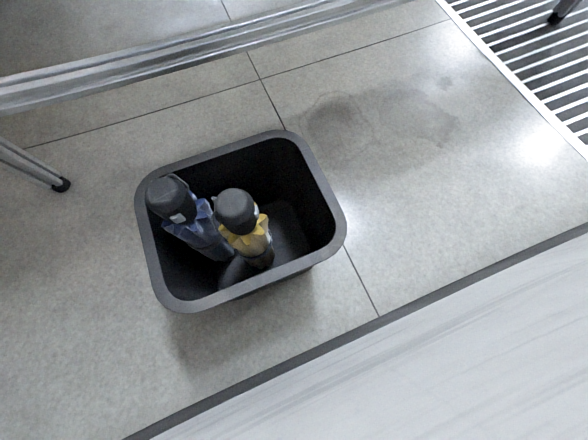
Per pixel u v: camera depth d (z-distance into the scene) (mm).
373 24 735
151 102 637
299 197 468
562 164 578
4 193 550
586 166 576
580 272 219
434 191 555
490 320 192
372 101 640
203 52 420
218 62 684
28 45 696
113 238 517
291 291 483
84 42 704
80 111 625
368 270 497
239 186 444
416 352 193
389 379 165
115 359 443
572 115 622
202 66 678
